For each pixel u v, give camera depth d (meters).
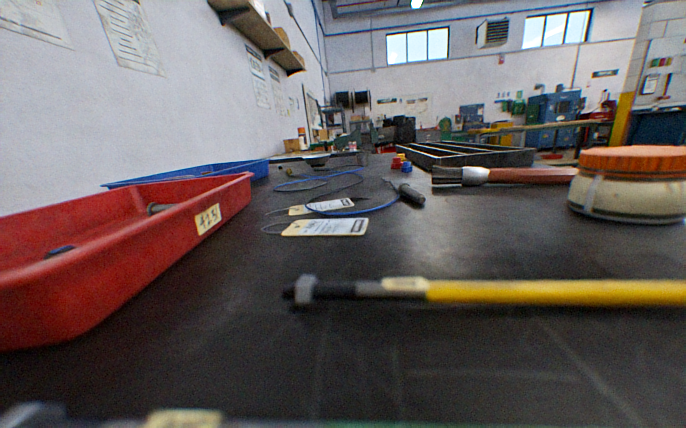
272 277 0.193
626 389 0.092
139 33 0.873
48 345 0.144
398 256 0.206
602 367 0.101
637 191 0.211
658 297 0.120
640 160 0.206
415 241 0.230
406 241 0.231
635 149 0.235
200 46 1.223
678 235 0.194
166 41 1.001
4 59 0.532
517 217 0.261
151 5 0.940
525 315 0.131
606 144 3.717
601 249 0.186
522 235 0.220
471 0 5.938
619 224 0.222
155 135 0.909
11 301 0.125
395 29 6.507
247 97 1.704
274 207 0.399
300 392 0.103
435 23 6.437
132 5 0.854
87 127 0.684
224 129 1.379
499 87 6.899
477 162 0.538
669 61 3.092
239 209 0.383
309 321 0.143
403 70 6.825
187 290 0.187
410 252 0.210
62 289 0.134
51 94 0.609
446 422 0.088
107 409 0.104
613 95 6.884
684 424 0.081
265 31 1.722
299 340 0.130
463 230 0.243
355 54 6.728
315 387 0.105
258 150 1.815
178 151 1.018
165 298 0.179
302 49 3.715
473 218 0.270
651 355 0.104
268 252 0.238
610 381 0.095
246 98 1.687
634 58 3.221
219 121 1.336
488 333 0.122
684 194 0.201
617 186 0.219
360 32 6.552
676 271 0.153
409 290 0.141
